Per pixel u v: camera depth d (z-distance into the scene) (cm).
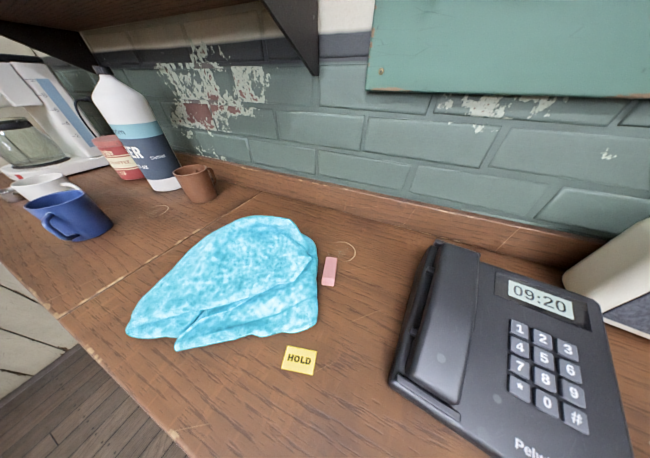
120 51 50.5
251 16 33.0
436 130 31.3
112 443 73.8
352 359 22.4
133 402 83.3
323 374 21.2
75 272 32.0
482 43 22.6
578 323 20.0
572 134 25.3
